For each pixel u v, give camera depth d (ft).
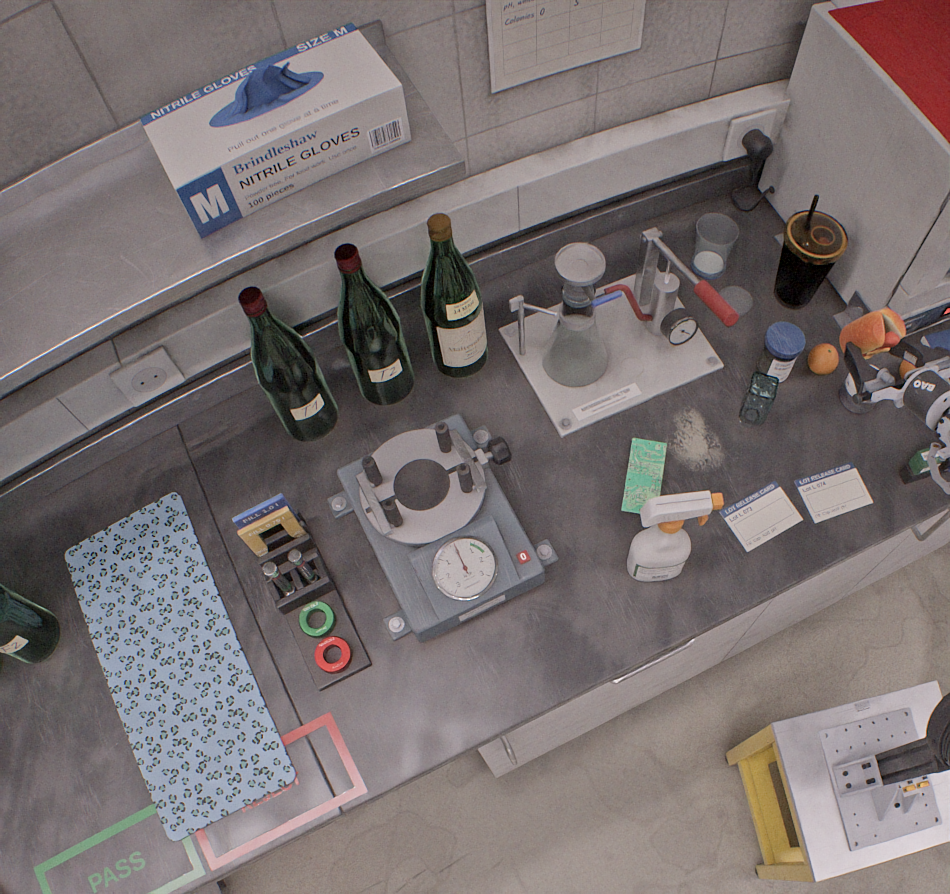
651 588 4.011
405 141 2.567
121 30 2.149
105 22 2.093
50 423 3.426
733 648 6.244
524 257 4.271
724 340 4.298
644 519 3.395
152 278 2.443
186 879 3.664
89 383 3.350
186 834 3.689
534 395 4.190
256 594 3.937
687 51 3.400
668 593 4.009
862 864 5.184
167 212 2.498
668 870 6.663
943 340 4.306
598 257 3.468
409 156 2.563
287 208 2.508
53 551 3.946
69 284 2.435
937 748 3.037
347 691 3.863
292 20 2.440
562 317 3.767
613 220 4.307
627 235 4.415
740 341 4.301
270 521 3.587
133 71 2.310
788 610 5.822
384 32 2.665
